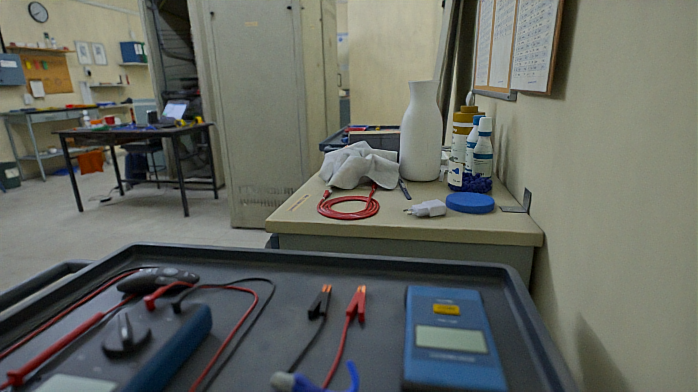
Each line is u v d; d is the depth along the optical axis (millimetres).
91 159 3433
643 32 336
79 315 443
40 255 2481
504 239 581
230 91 2516
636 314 334
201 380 339
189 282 487
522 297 416
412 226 606
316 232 641
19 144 4530
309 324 414
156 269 490
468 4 1520
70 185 4288
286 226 648
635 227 340
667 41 303
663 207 302
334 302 454
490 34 985
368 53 4293
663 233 302
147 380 305
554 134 543
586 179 439
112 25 5858
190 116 4274
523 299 412
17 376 334
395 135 1028
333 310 438
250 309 439
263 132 2559
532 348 365
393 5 4092
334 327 408
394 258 516
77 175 4782
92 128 3075
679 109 287
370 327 406
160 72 3752
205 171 4320
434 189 807
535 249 612
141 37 6481
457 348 327
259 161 2631
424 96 819
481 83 1100
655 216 312
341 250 649
